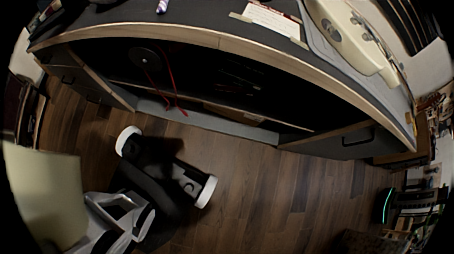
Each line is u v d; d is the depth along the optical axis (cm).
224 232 77.3
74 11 9.6
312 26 19.1
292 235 83.3
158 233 55.8
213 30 14.8
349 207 98.0
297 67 17.4
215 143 91.2
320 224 89.0
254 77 45.1
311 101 60.2
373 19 34.0
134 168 62.6
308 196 93.5
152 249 51.7
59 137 62.7
